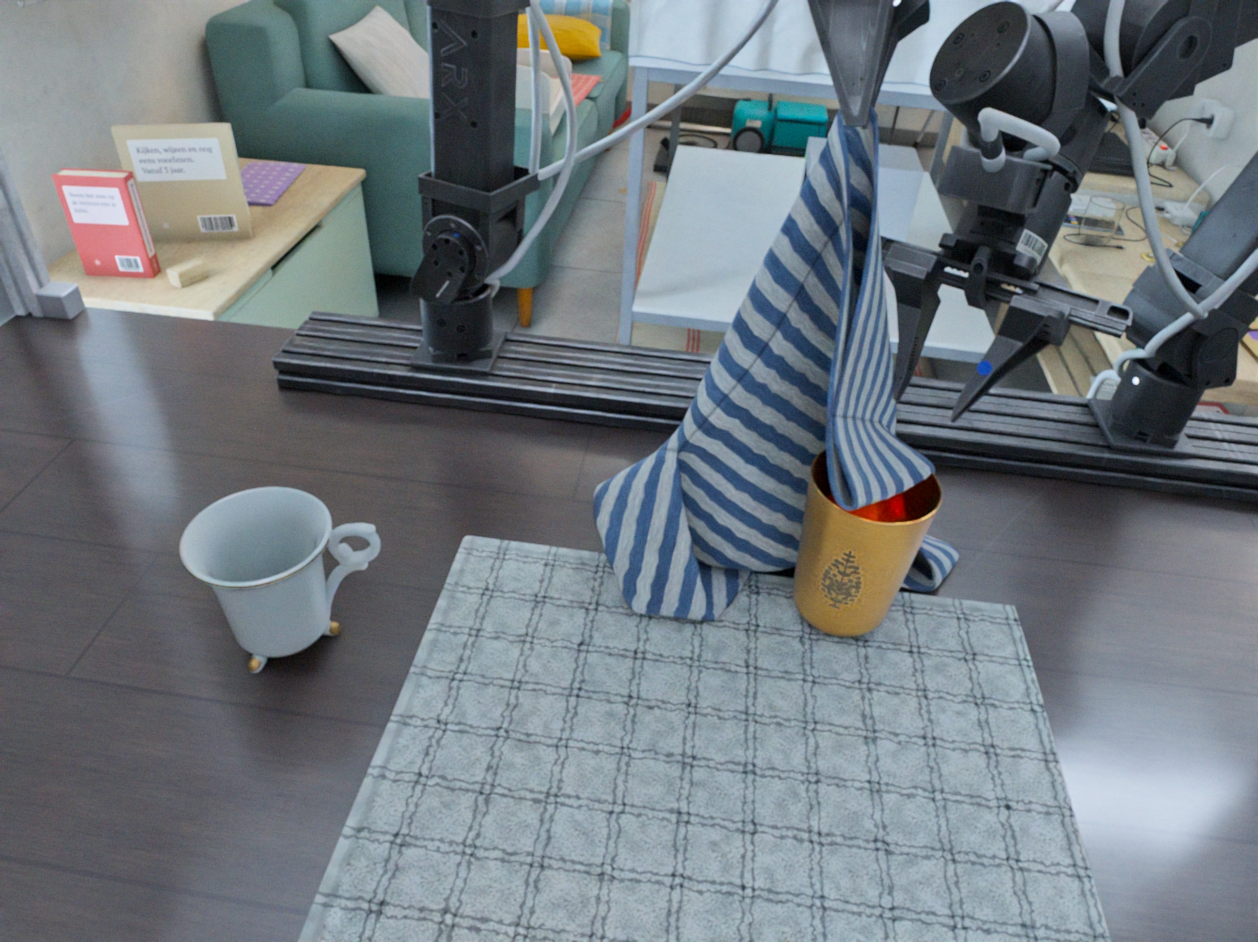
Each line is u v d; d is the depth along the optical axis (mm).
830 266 487
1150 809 484
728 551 586
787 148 3685
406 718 501
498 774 477
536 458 704
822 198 458
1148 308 649
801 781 483
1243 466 699
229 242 1789
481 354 746
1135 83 468
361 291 2263
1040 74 457
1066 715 532
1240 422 752
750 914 424
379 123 2122
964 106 471
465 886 427
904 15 436
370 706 511
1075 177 499
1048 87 463
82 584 572
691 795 473
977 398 526
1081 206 2178
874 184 452
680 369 765
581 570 603
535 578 594
